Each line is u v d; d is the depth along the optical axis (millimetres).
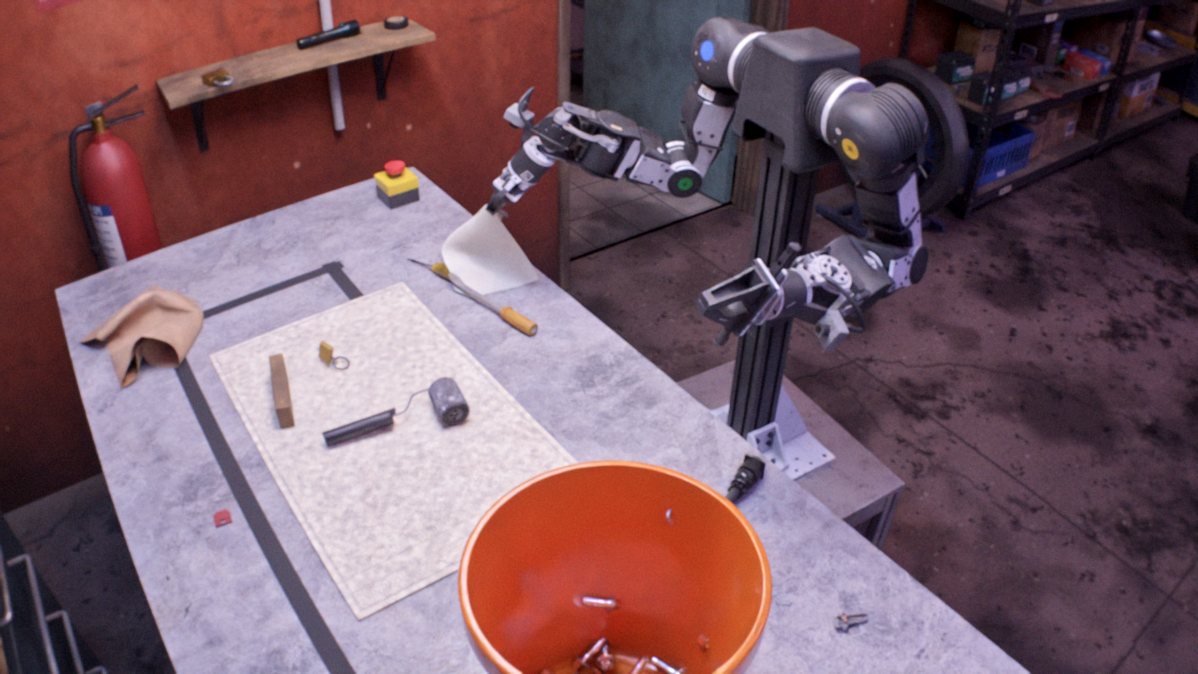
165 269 1532
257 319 1420
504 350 1381
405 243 1623
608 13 3319
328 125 2031
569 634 921
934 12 3292
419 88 2135
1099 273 3076
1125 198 3614
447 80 2173
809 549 1087
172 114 1762
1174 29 4480
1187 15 4389
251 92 1860
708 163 1385
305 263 1559
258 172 1975
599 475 817
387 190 1695
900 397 2469
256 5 1757
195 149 1841
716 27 1233
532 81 2337
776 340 1422
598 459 1201
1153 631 1812
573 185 3396
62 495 2004
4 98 1487
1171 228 3422
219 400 1256
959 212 3324
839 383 2509
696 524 816
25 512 1942
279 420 1197
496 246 1492
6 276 1671
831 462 1590
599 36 3419
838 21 2971
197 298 1462
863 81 1089
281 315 1431
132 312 1356
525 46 2263
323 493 1119
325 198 1755
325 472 1149
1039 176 3583
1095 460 2278
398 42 1854
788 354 2607
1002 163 3535
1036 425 2389
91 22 1535
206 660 905
